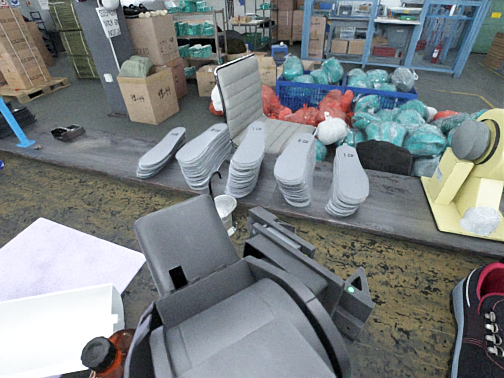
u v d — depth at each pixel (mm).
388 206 697
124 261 576
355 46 4690
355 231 632
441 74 4438
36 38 5858
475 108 3132
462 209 634
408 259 558
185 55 3858
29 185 830
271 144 1139
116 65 2741
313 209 700
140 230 151
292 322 89
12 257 586
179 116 3081
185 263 150
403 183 775
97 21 2463
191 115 3087
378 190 753
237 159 699
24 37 3886
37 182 843
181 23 3565
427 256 561
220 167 873
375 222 652
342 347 88
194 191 758
